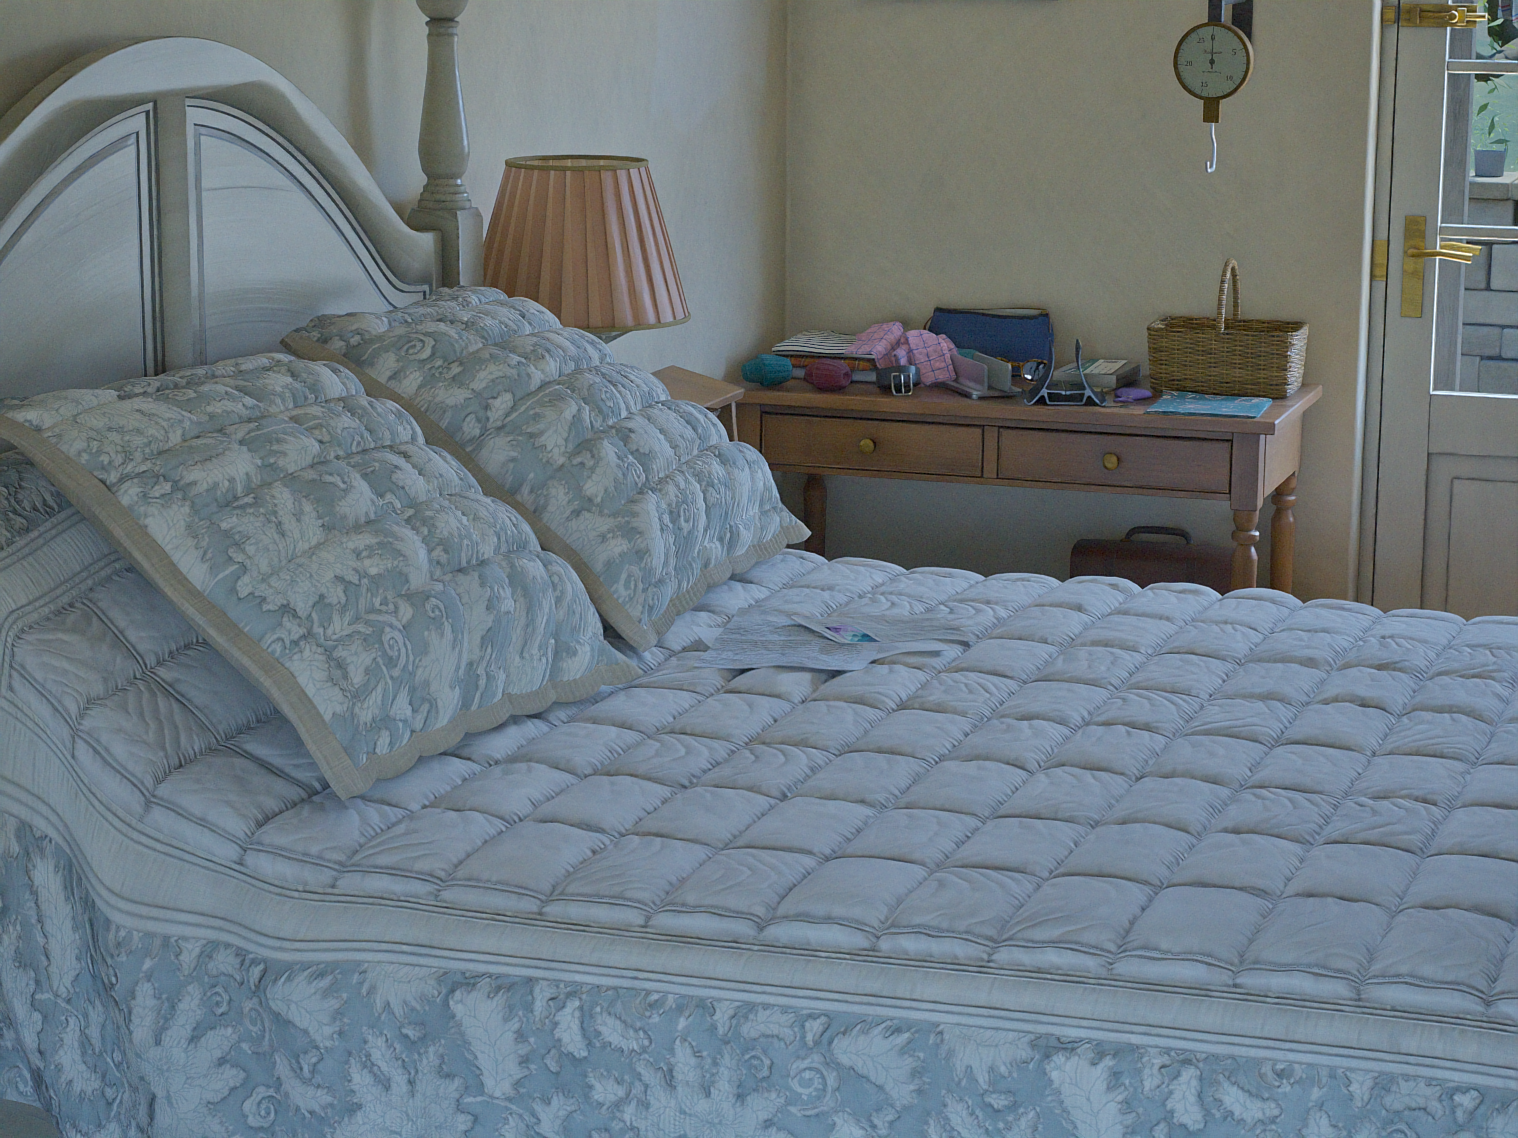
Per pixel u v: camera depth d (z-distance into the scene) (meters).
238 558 3.568
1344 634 4.404
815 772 3.724
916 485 6.861
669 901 3.252
